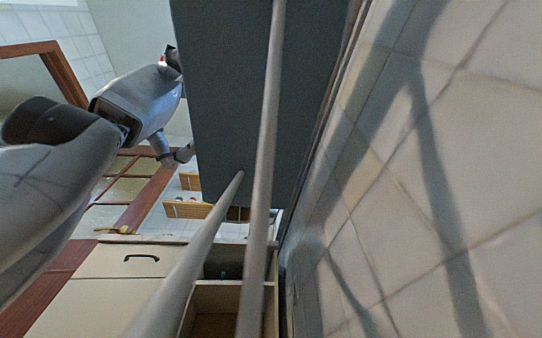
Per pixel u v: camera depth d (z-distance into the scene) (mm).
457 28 233
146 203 1395
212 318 1119
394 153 303
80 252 1113
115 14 1700
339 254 442
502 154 177
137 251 901
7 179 228
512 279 164
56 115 297
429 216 236
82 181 276
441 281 216
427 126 252
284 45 397
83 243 1152
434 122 243
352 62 488
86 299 753
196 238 185
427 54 268
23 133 283
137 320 105
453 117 222
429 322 226
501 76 186
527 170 162
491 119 188
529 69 169
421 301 237
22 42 1271
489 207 182
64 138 298
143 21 1728
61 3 1162
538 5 170
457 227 205
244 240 995
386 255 297
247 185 667
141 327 100
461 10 232
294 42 394
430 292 227
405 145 283
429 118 251
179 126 2385
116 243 923
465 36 223
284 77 436
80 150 288
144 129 542
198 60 411
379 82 364
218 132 525
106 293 773
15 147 257
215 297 974
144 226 1472
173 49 607
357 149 411
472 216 194
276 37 281
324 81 445
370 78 396
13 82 2045
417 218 251
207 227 208
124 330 704
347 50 495
